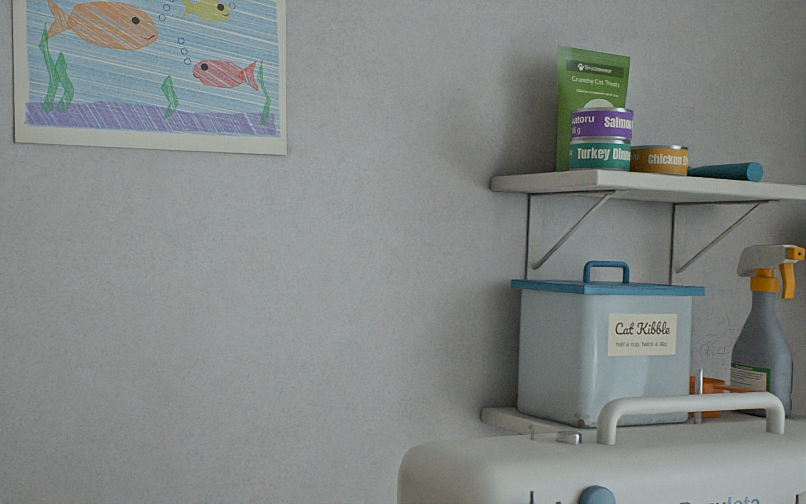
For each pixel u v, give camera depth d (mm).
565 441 676
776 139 1552
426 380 1273
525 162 1335
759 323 1344
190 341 1127
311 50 1186
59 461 1065
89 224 1072
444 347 1284
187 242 1122
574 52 1290
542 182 1217
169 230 1112
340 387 1216
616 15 1400
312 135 1190
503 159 1319
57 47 1052
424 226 1265
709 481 675
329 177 1201
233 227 1147
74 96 1060
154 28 1098
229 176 1143
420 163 1260
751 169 1255
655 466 658
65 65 1056
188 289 1124
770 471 703
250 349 1160
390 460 1251
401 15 1241
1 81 1029
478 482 599
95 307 1077
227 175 1142
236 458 1156
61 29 1053
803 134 1578
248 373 1160
